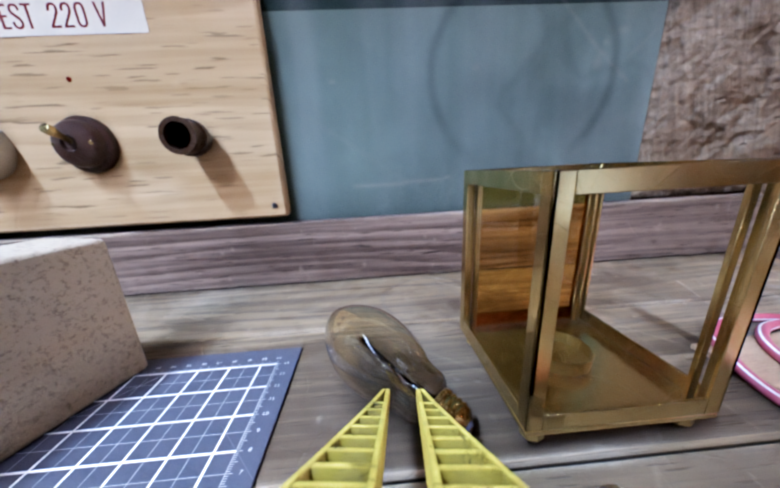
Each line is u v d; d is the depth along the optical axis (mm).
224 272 398
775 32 375
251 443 166
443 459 82
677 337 245
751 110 403
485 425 173
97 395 204
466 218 218
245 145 349
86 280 196
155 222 369
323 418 184
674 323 266
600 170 112
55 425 183
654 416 152
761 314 259
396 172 393
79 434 179
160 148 344
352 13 337
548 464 151
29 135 331
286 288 395
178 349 267
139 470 154
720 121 404
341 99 363
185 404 198
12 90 317
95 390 203
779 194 120
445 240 406
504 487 66
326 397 201
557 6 349
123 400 205
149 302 373
